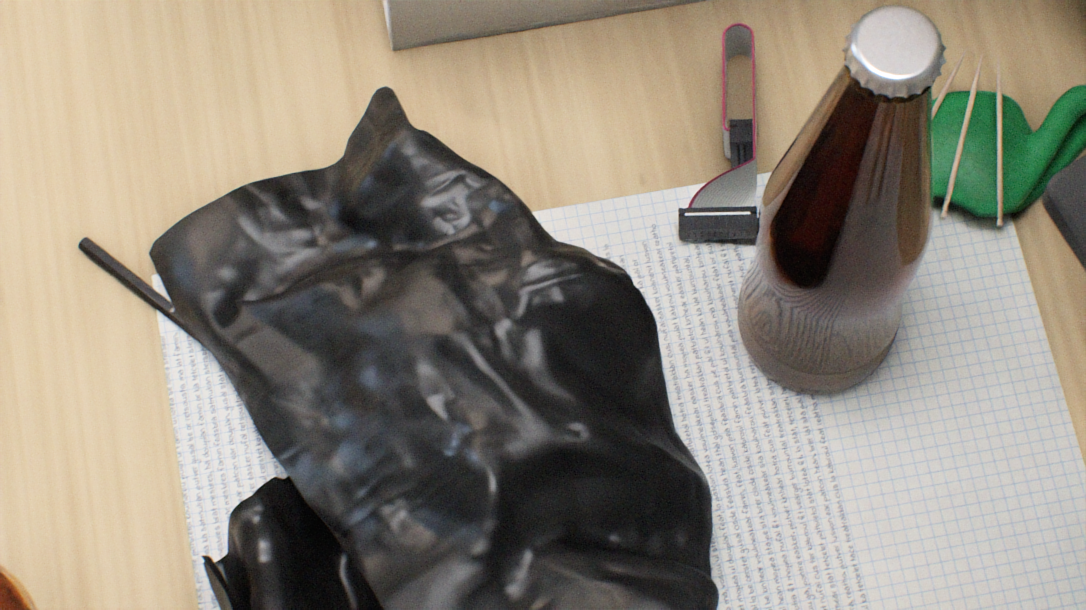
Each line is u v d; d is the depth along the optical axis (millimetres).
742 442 945
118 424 943
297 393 919
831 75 1009
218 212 959
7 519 927
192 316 946
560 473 876
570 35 1014
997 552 929
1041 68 1012
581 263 897
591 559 865
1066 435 948
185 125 994
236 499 932
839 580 924
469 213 928
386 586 870
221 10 1016
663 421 922
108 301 963
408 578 865
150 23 1012
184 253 954
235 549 892
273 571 868
